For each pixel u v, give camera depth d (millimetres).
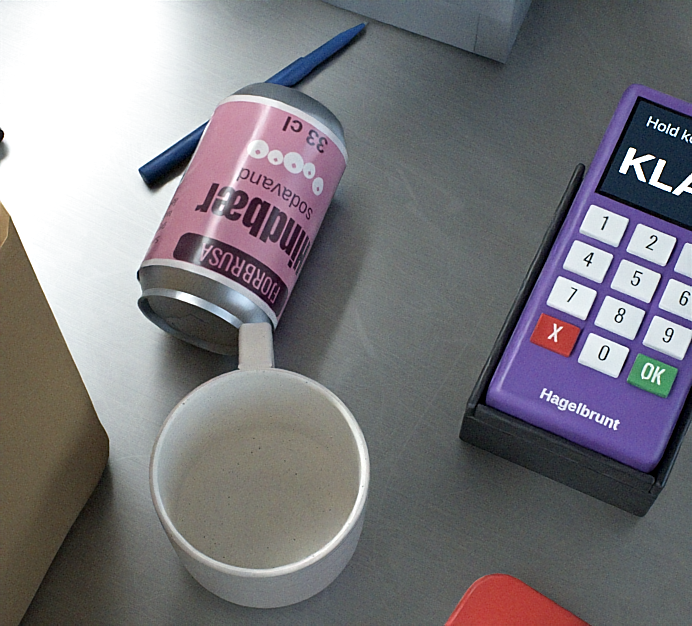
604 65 813
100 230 777
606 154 725
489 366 699
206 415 678
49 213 780
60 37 817
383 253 774
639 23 822
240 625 707
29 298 542
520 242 776
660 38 819
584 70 812
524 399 682
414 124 800
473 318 761
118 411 743
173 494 689
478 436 723
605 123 800
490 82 809
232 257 701
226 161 719
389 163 792
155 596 712
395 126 799
